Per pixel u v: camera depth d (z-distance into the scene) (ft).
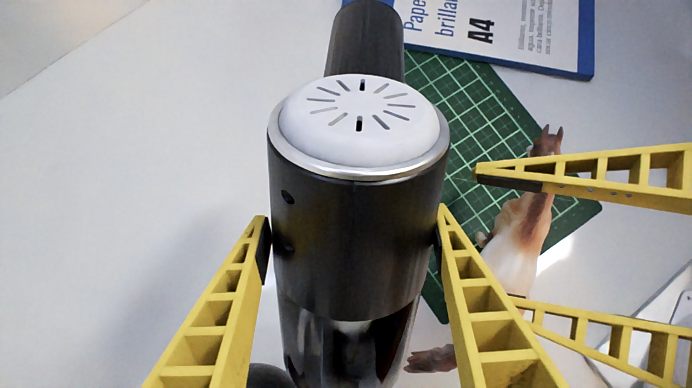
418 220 0.528
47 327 1.673
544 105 1.874
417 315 1.680
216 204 1.783
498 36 1.888
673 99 1.881
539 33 1.892
